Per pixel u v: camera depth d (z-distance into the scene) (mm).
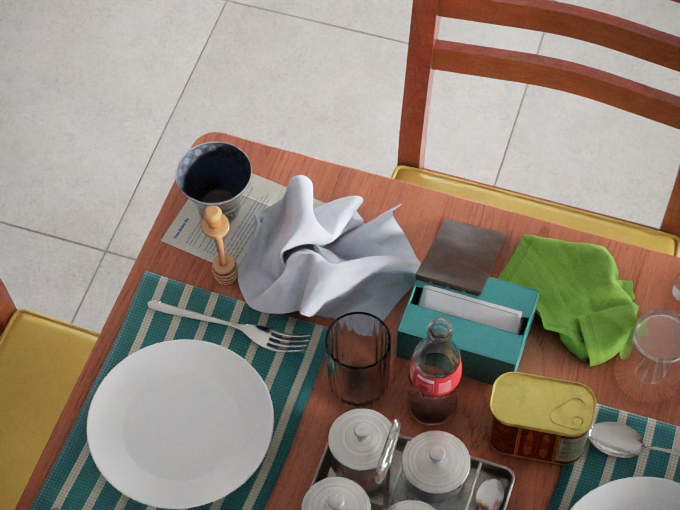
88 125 2646
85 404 1520
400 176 2027
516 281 1589
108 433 1486
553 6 1780
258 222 1622
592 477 1464
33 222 2538
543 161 2581
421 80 1906
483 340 1486
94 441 1476
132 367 1522
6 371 1878
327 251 1574
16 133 2641
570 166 2574
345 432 1411
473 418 1505
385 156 2594
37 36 2761
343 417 1422
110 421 1494
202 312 1575
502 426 1424
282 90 2678
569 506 1448
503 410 1420
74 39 2754
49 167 2599
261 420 1487
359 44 2731
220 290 1593
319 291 1515
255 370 1513
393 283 1566
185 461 1475
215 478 1459
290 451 1491
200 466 1471
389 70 2697
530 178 2563
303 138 2619
